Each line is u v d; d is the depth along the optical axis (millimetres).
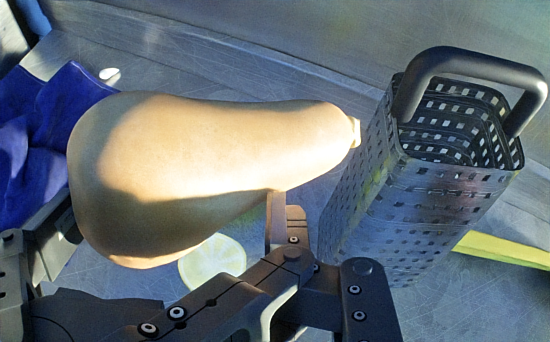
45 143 390
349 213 247
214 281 81
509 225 367
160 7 398
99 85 436
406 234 231
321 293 94
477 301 324
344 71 367
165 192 114
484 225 367
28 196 354
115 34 449
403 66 328
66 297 80
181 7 385
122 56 469
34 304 74
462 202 193
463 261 346
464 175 172
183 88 442
